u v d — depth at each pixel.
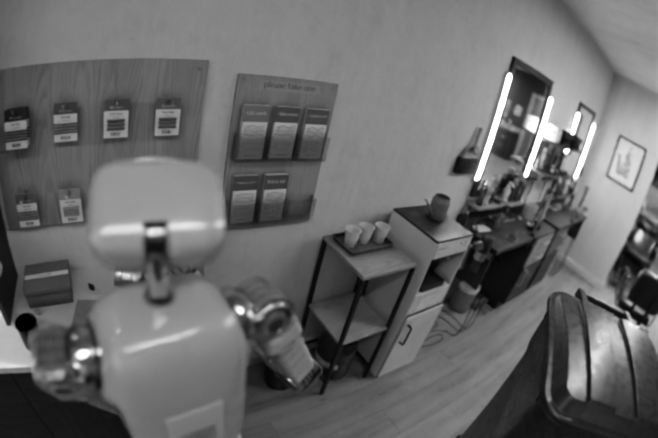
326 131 1.500
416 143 1.842
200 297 0.498
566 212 3.428
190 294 0.497
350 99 1.495
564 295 1.152
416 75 1.611
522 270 2.741
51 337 0.391
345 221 1.852
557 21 2.025
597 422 0.656
